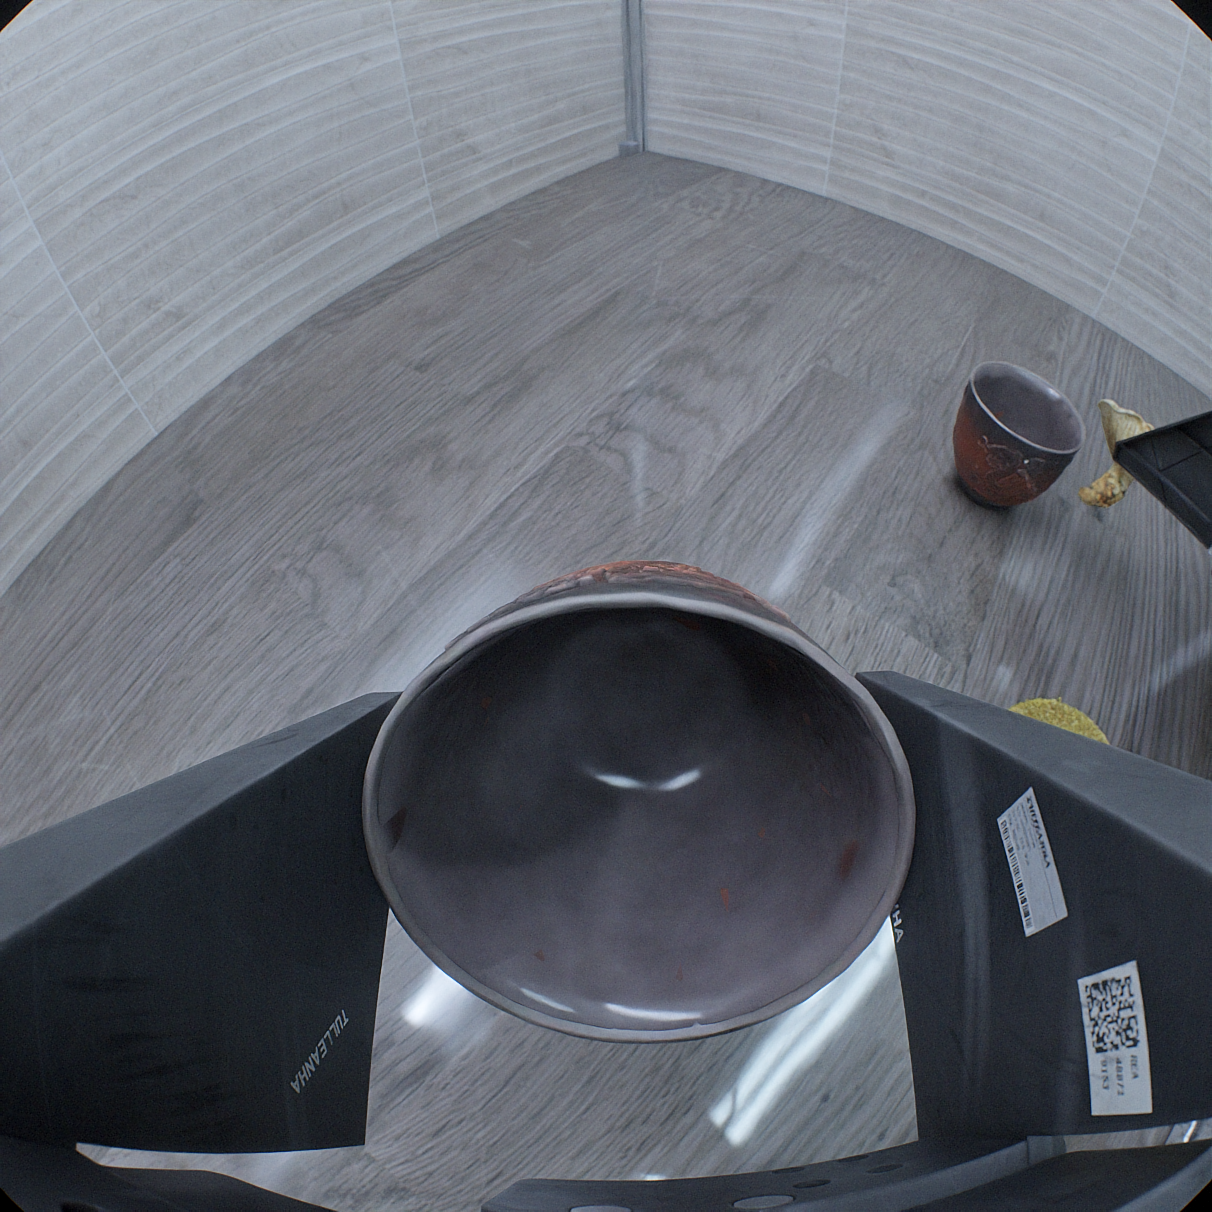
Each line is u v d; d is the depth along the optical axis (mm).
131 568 334
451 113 442
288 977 54
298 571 322
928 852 68
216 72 260
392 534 331
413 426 377
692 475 342
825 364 394
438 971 216
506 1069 194
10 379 271
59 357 299
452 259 501
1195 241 307
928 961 64
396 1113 183
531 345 416
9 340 256
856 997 201
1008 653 274
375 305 467
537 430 367
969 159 426
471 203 534
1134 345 432
